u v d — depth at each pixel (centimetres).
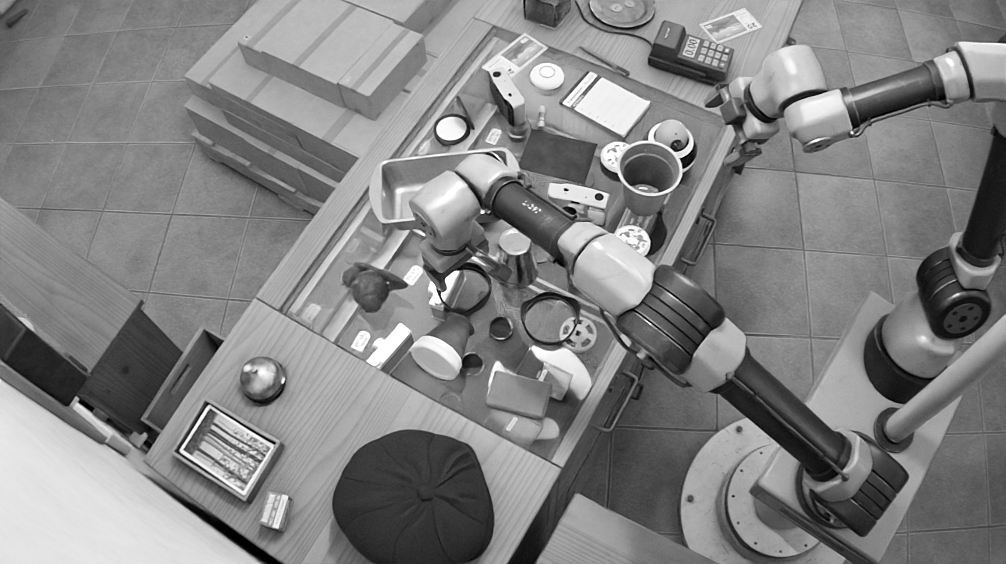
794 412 103.7
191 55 305.5
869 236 247.1
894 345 134.7
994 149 104.9
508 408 132.9
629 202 147.2
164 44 310.5
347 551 124.2
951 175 256.2
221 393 138.5
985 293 119.8
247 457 130.6
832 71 280.9
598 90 163.4
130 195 274.7
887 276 239.8
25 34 326.2
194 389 139.1
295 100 223.8
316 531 126.0
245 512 128.0
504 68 169.0
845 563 199.1
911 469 131.4
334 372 139.2
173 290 254.8
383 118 218.2
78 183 279.7
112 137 288.8
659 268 100.7
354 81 211.0
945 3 298.0
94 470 85.9
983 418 213.9
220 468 129.8
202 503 129.0
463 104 161.3
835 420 137.6
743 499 197.8
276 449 130.4
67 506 52.5
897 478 107.8
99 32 319.5
